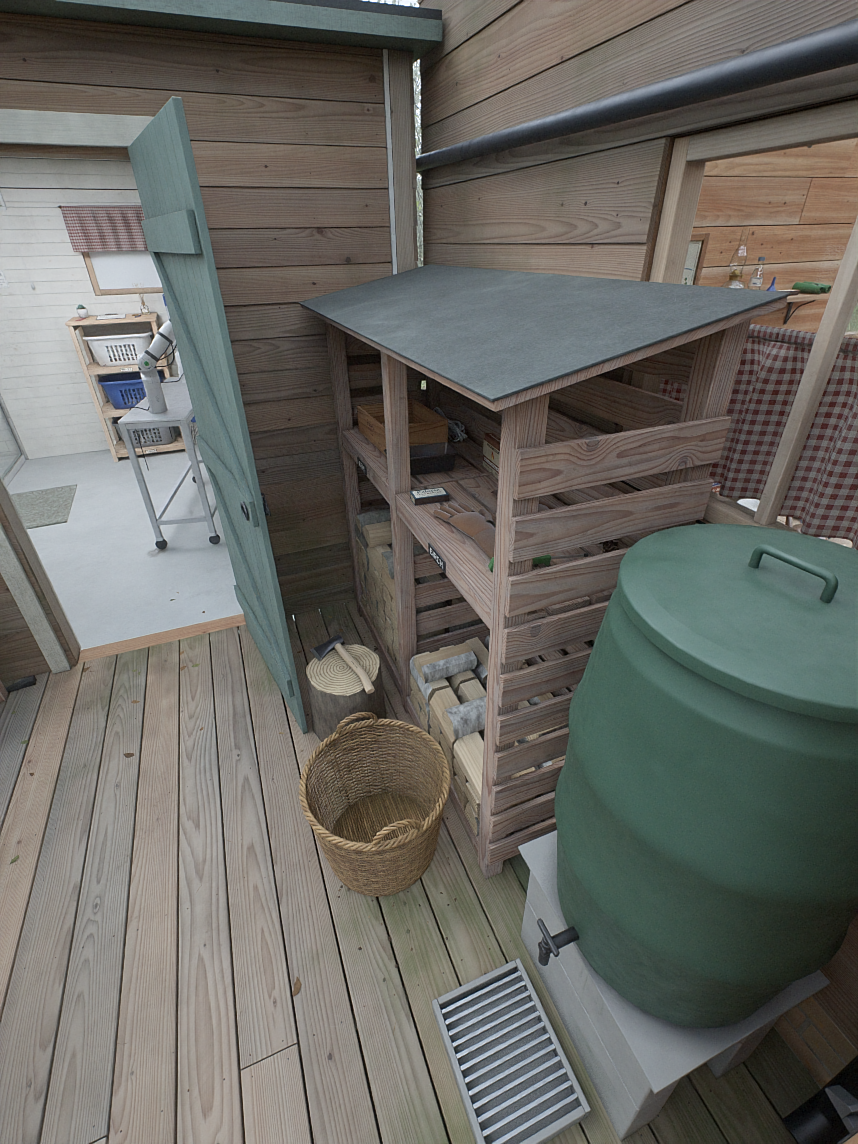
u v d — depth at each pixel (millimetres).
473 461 1989
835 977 1168
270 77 1826
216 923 1596
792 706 595
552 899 1219
